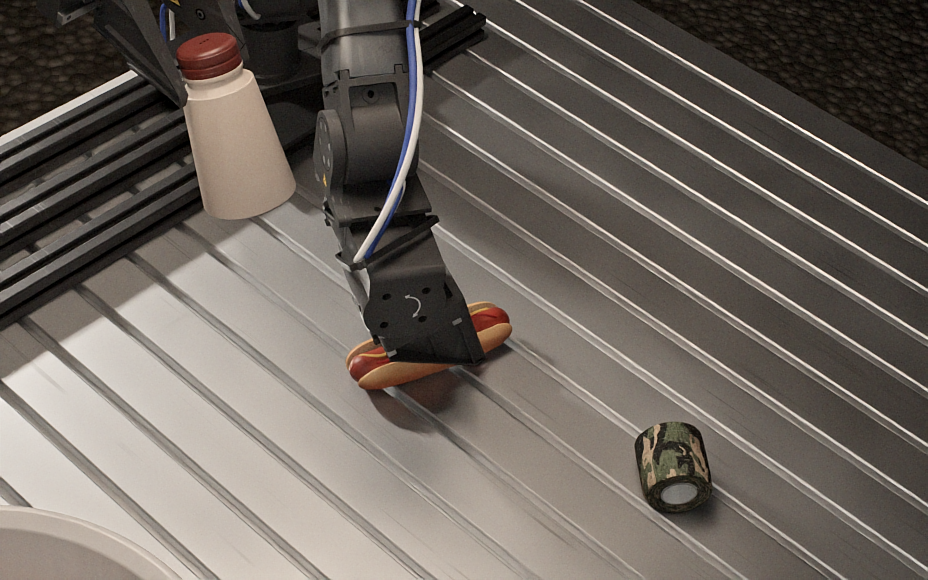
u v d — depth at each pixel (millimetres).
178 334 1150
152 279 1190
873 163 1411
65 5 839
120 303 1166
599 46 1494
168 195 1217
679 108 1436
